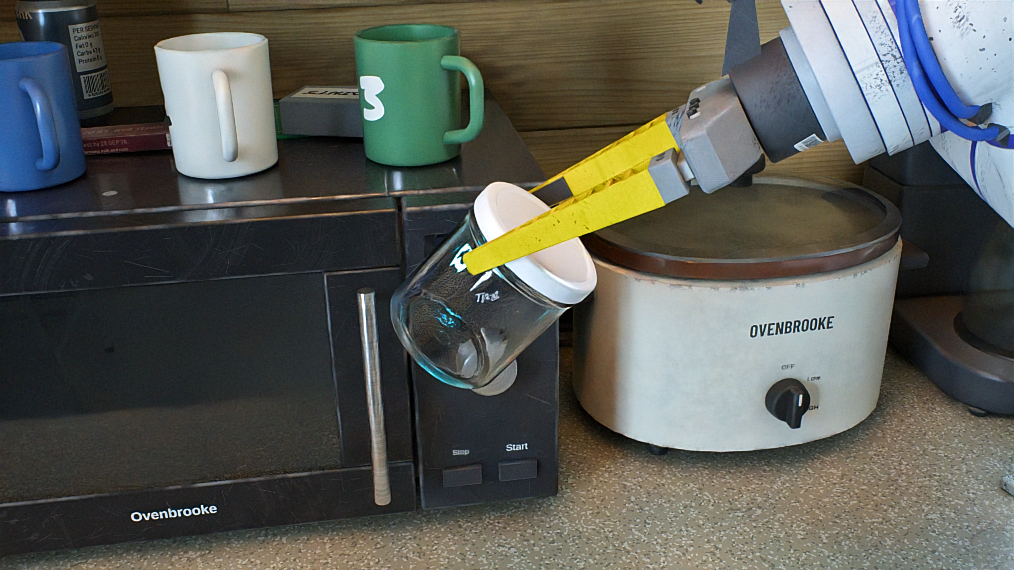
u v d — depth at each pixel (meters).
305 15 0.987
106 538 0.745
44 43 0.746
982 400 0.912
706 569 0.732
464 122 0.880
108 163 0.785
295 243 0.675
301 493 0.755
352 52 1.008
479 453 0.765
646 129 0.581
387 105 0.736
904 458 0.858
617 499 0.813
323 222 0.672
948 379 0.937
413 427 0.782
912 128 0.467
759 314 0.787
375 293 0.699
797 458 0.862
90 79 0.867
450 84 0.744
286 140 0.837
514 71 1.042
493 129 0.856
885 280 0.826
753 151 0.484
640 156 0.583
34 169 0.714
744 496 0.813
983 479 0.828
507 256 0.522
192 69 0.701
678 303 0.791
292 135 0.843
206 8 0.970
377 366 0.674
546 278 0.534
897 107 0.457
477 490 0.779
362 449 0.748
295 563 0.747
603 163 0.590
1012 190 0.497
